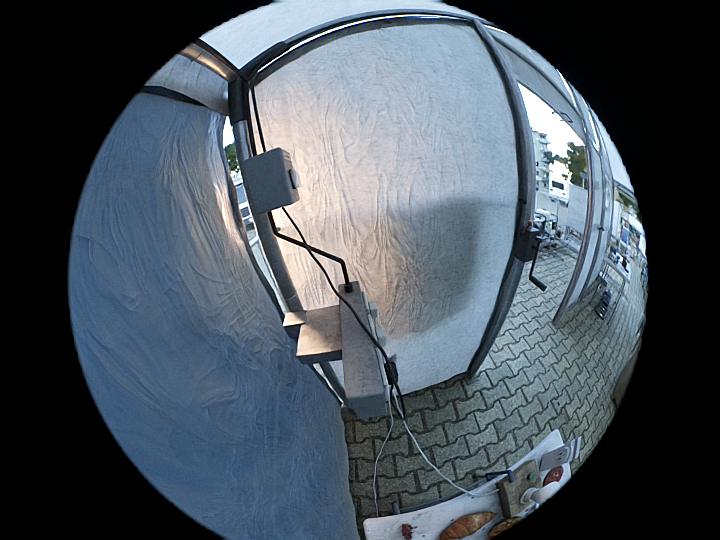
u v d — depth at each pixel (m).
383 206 0.435
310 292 0.547
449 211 0.472
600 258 0.867
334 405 0.863
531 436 0.443
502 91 0.215
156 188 0.121
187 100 0.090
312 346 0.389
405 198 0.434
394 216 0.454
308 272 0.520
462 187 0.439
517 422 0.597
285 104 0.260
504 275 0.644
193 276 0.226
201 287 0.243
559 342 0.887
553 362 0.786
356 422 0.956
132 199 0.073
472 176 0.423
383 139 0.349
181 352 0.156
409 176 0.407
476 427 0.716
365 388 0.245
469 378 1.030
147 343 0.099
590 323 0.752
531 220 0.396
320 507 0.241
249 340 0.366
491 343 0.795
